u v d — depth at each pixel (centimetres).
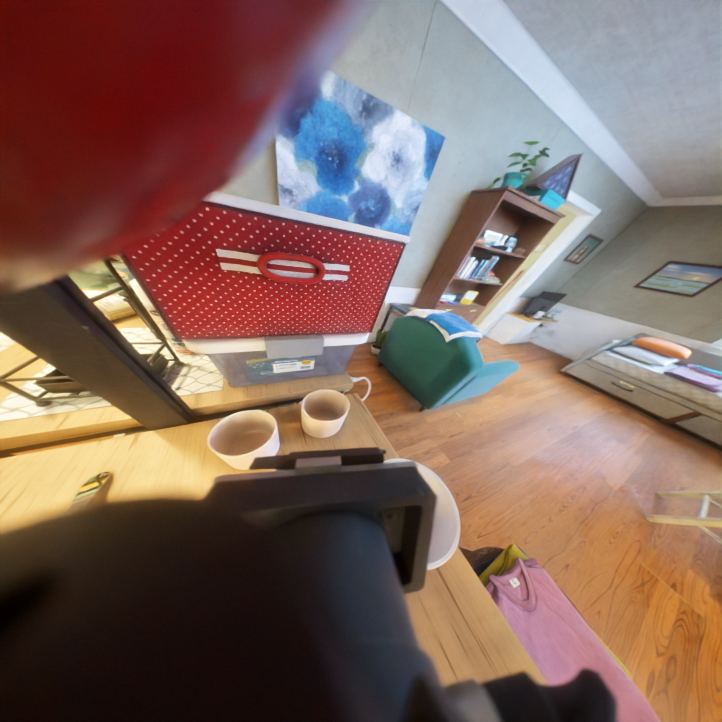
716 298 203.4
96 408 32.1
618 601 77.7
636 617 74.7
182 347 45.3
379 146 105.6
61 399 32.2
